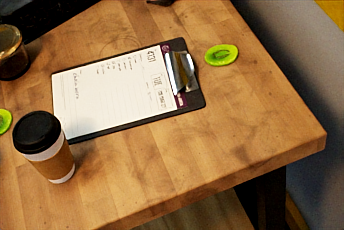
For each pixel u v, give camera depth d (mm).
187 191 664
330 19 776
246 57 793
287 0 909
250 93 745
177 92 761
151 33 870
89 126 757
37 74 857
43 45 903
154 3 903
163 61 815
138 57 832
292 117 704
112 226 662
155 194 666
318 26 826
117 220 656
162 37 858
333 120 910
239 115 723
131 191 676
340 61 796
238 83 762
